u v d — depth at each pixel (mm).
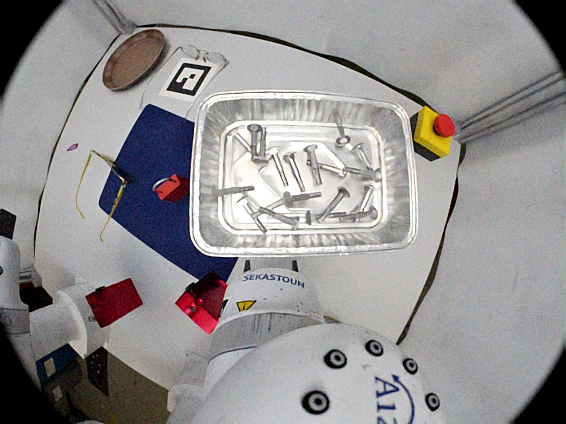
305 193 303
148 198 315
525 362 89
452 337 220
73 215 310
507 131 227
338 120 284
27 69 136
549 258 114
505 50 131
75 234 309
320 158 329
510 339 127
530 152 166
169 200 291
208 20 309
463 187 326
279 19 284
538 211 146
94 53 294
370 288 327
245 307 119
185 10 283
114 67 318
